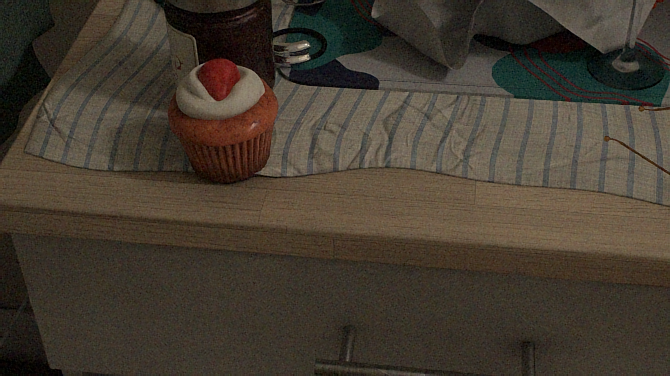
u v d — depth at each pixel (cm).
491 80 80.0
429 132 75.6
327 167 72.7
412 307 74.0
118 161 73.6
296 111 77.9
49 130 76.5
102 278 76.5
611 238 67.0
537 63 81.7
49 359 83.5
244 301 76.0
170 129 76.4
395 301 73.9
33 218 71.2
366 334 76.5
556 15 78.2
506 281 71.2
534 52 82.9
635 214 68.7
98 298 78.0
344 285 73.5
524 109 77.6
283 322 76.9
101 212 70.0
